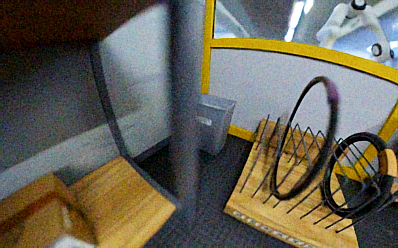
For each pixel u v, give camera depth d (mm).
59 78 304
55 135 339
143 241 283
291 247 363
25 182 239
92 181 440
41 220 142
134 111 675
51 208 175
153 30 576
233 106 844
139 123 733
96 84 415
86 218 297
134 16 212
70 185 390
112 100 537
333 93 260
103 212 335
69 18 140
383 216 315
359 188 549
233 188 690
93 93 444
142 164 819
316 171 257
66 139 383
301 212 471
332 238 317
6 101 166
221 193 659
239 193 610
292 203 526
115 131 546
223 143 1003
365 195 485
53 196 202
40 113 274
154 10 521
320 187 588
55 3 84
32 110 247
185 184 257
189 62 136
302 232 382
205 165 859
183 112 163
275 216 476
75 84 365
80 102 404
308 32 2908
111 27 254
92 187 414
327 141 243
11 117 187
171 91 159
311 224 404
